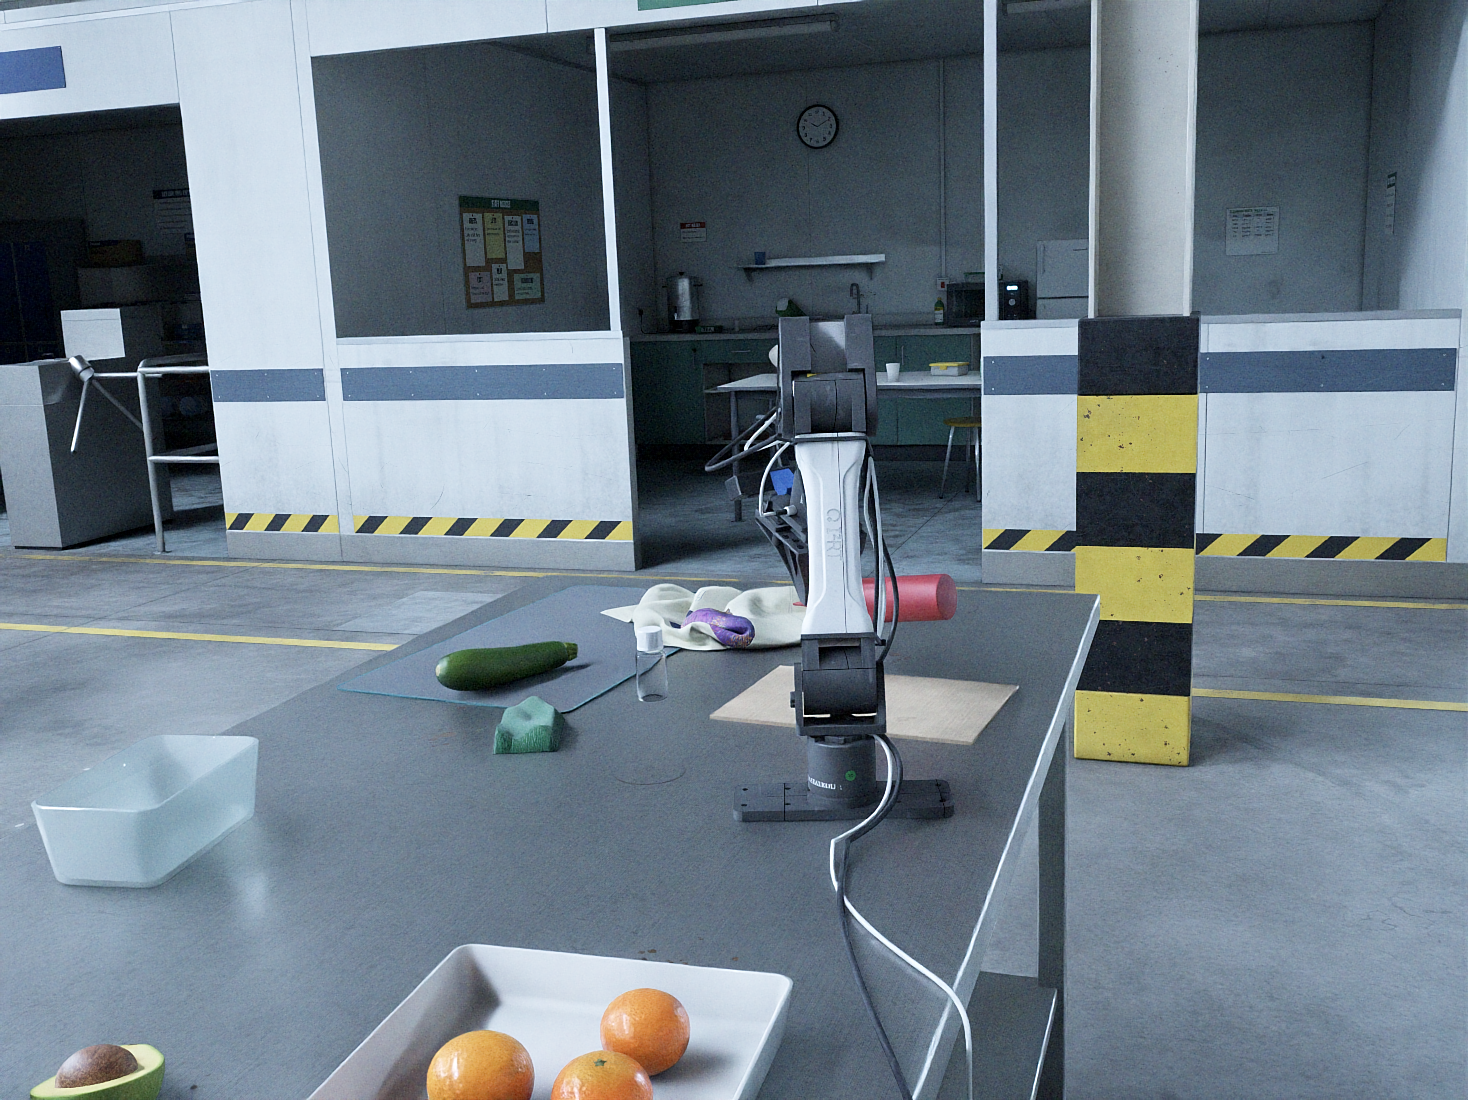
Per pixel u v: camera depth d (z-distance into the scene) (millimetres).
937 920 1093
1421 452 5487
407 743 1560
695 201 10562
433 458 6902
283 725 1641
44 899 1197
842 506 1330
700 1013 952
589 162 9641
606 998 971
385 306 7348
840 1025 949
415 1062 917
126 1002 1018
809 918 1105
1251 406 5653
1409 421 5479
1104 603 3853
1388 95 8056
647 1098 816
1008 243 9894
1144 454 3743
